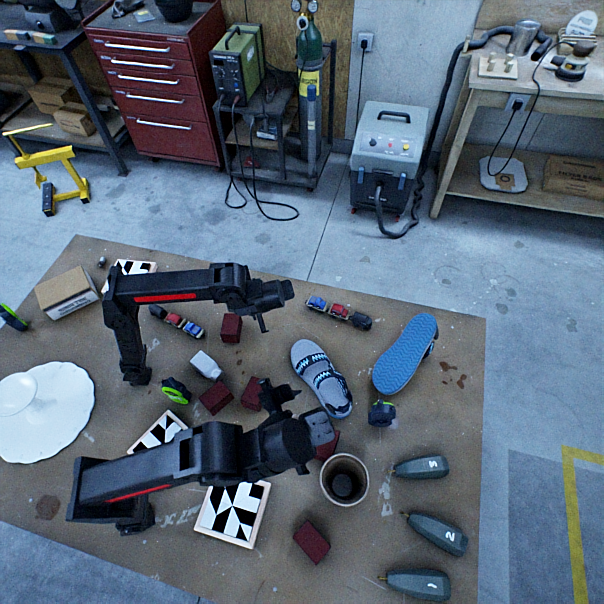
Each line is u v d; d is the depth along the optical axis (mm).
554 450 1710
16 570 1549
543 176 2343
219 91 2190
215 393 1027
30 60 2973
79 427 1036
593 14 1812
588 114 1769
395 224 2500
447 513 896
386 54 2278
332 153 2930
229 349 1156
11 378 995
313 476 953
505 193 2290
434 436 993
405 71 2325
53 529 912
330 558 858
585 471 1659
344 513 906
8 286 2355
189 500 935
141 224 2600
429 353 1075
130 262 1317
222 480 465
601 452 1698
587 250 2318
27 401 959
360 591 823
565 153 2459
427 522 851
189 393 1040
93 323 1227
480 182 2351
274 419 594
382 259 2346
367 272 2297
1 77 3237
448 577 811
